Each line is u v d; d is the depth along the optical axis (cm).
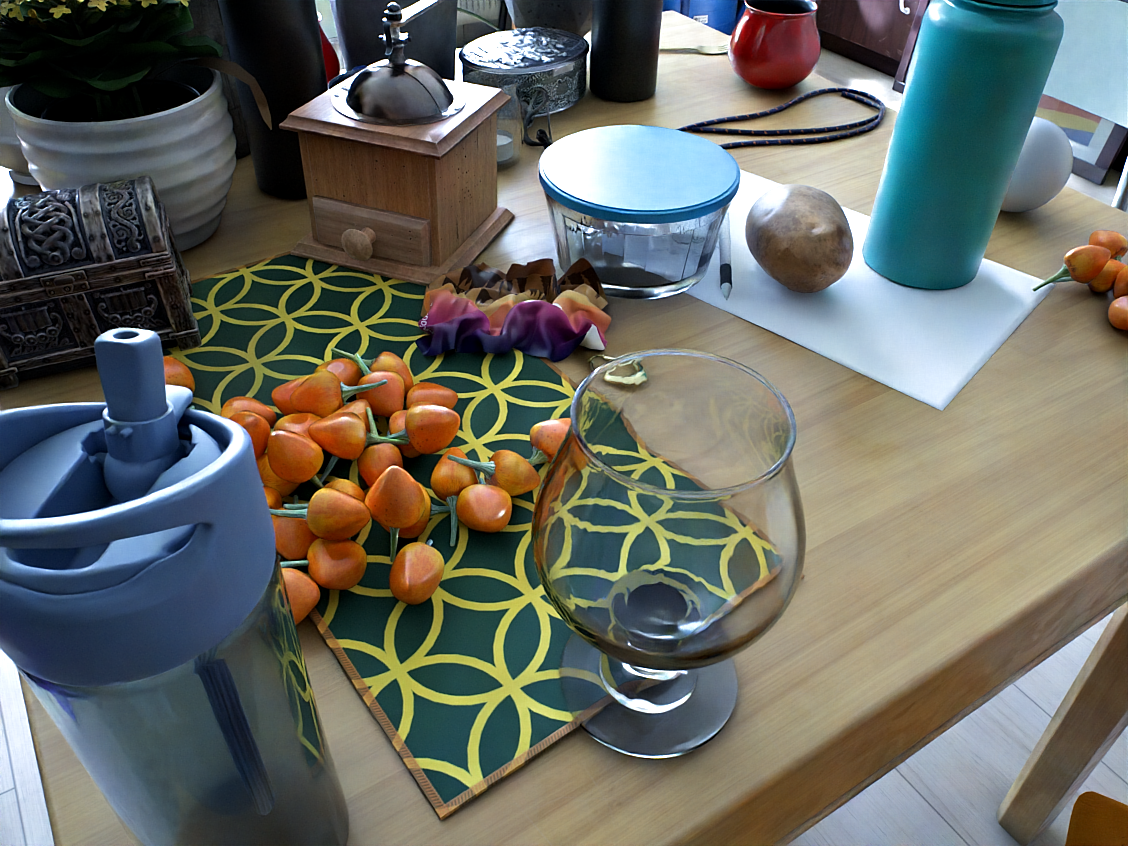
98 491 25.4
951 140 62.7
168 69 72.8
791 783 41.0
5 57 59.3
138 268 57.0
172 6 66.0
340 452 49.1
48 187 65.4
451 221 68.3
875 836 113.5
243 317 64.7
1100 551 50.0
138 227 56.4
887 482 53.7
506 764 39.4
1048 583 48.2
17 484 23.7
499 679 42.6
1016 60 58.7
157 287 58.4
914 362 62.9
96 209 55.8
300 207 78.0
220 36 78.2
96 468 25.2
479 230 73.3
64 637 21.6
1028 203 76.9
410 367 60.7
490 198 74.6
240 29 69.7
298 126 64.4
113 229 55.8
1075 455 55.9
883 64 318.9
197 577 22.4
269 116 70.4
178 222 68.8
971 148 62.6
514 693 42.0
